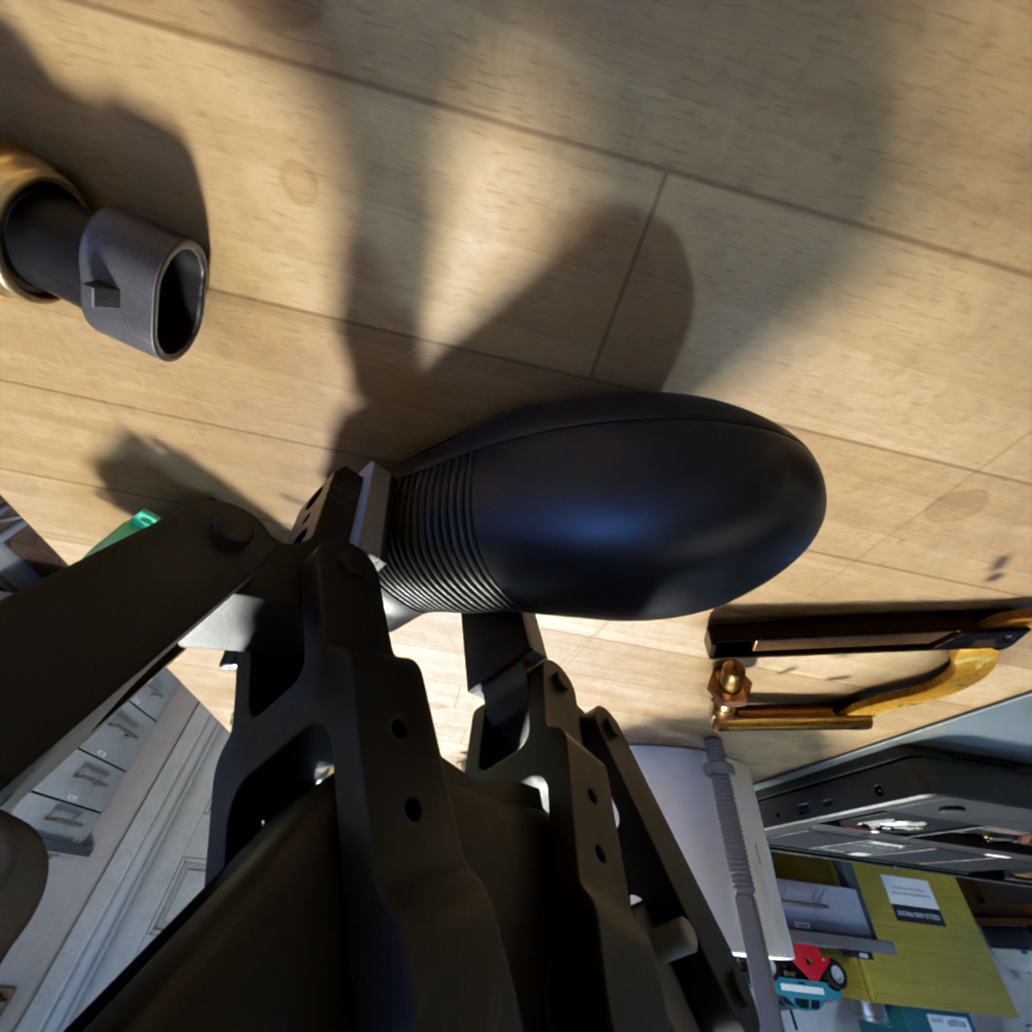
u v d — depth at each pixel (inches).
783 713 9.07
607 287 3.66
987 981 58.86
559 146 3.02
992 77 2.61
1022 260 3.27
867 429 4.42
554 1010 2.01
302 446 5.27
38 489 6.34
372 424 4.93
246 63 2.86
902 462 4.67
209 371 4.61
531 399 4.51
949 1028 58.73
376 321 4.05
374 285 3.82
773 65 2.66
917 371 3.95
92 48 2.87
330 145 3.13
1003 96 2.67
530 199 3.26
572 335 3.99
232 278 3.88
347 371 4.47
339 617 2.56
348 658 2.18
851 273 3.43
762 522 2.56
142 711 68.13
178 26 2.76
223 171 3.30
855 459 4.70
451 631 8.43
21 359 4.71
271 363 4.48
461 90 2.86
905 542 5.55
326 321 4.10
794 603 6.74
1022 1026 70.03
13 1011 51.86
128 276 3.12
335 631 2.47
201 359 4.51
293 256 3.70
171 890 64.01
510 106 2.90
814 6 2.48
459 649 8.98
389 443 5.12
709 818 11.16
